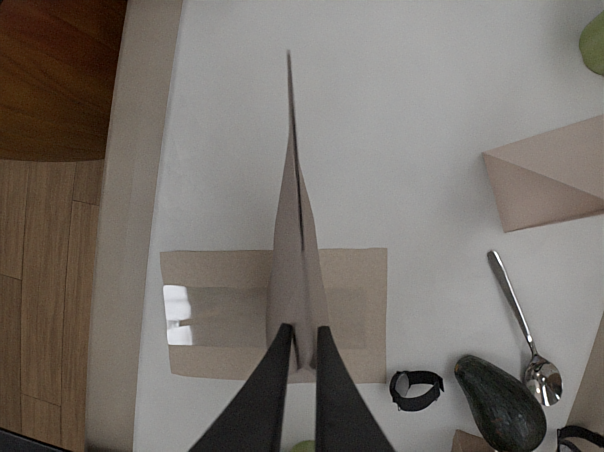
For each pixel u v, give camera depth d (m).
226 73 0.405
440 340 0.414
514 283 0.398
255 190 0.416
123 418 0.471
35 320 1.245
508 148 0.366
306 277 0.094
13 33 0.369
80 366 1.245
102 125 0.601
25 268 1.225
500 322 0.405
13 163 1.185
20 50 0.389
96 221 1.175
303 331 0.119
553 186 0.302
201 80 0.408
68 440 1.292
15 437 0.465
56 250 1.203
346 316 0.421
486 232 0.395
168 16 0.405
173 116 0.417
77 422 1.277
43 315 1.238
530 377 0.403
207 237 0.429
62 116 0.517
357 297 0.417
